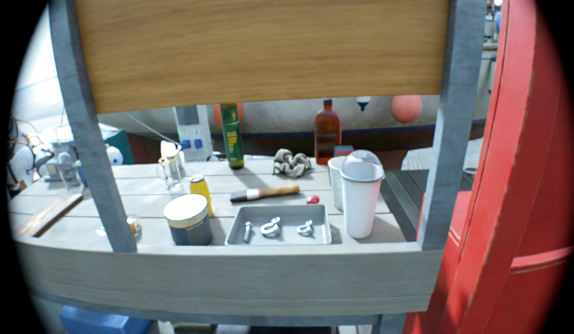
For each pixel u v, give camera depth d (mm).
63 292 465
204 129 2587
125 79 319
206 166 956
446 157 322
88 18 290
